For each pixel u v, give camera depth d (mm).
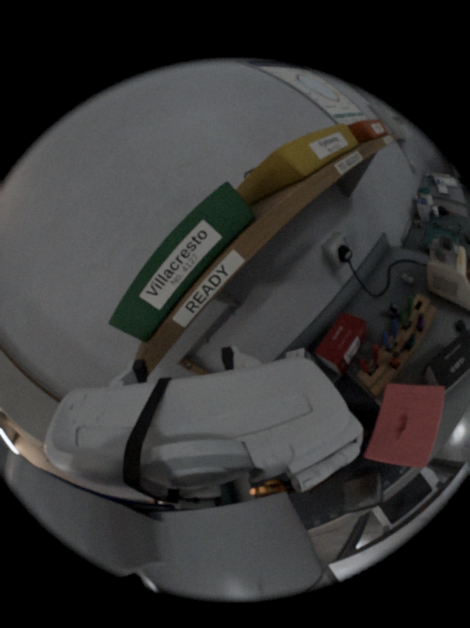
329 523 168
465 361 100
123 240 309
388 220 434
